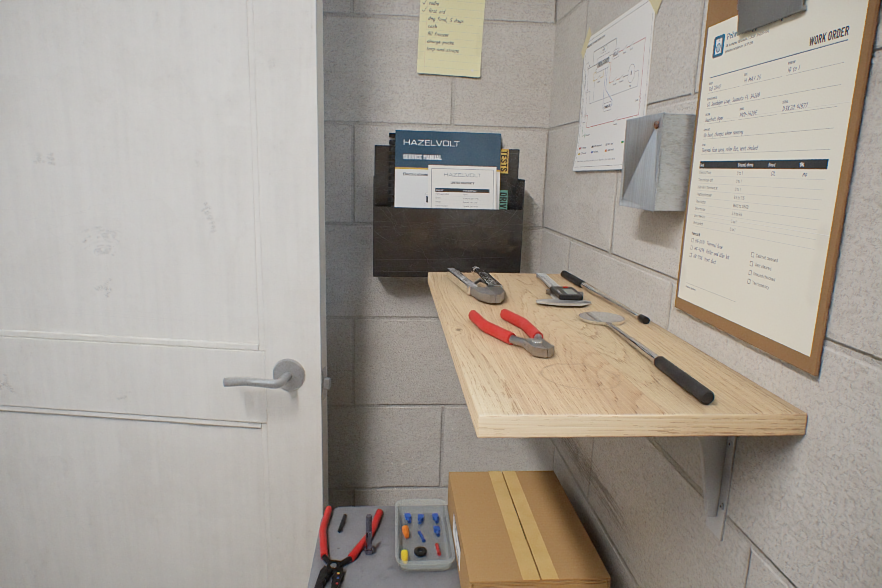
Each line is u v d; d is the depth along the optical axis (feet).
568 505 3.184
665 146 2.109
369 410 4.427
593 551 2.804
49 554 4.102
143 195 3.509
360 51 3.897
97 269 3.633
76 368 3.748
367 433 4.464
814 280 1.490
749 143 1.765
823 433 1.483
